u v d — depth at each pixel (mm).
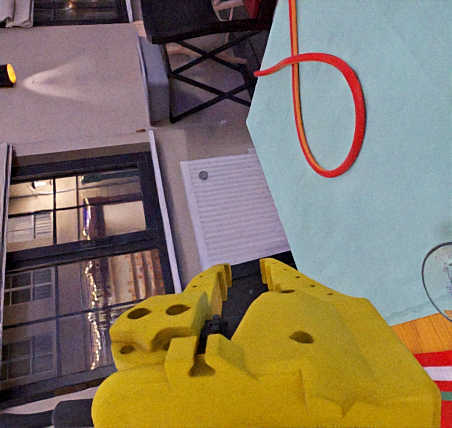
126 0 2575
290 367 53
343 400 50
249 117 514
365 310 77
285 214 436
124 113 2173
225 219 1796
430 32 185
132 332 70
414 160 213
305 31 316
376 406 53
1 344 1417
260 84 450
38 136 2003
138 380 55
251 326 65
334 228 324
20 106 2092
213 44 2621
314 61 309
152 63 1899
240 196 1877
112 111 2168
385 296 263
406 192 224
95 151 2051
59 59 2329
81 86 2236
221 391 54
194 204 1810
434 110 192
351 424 54
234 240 1743
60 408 85
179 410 55
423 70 195
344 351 60
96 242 1777
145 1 1314
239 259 1698
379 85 232
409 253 230
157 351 66
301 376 52
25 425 84
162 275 1793
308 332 61
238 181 1925
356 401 53
